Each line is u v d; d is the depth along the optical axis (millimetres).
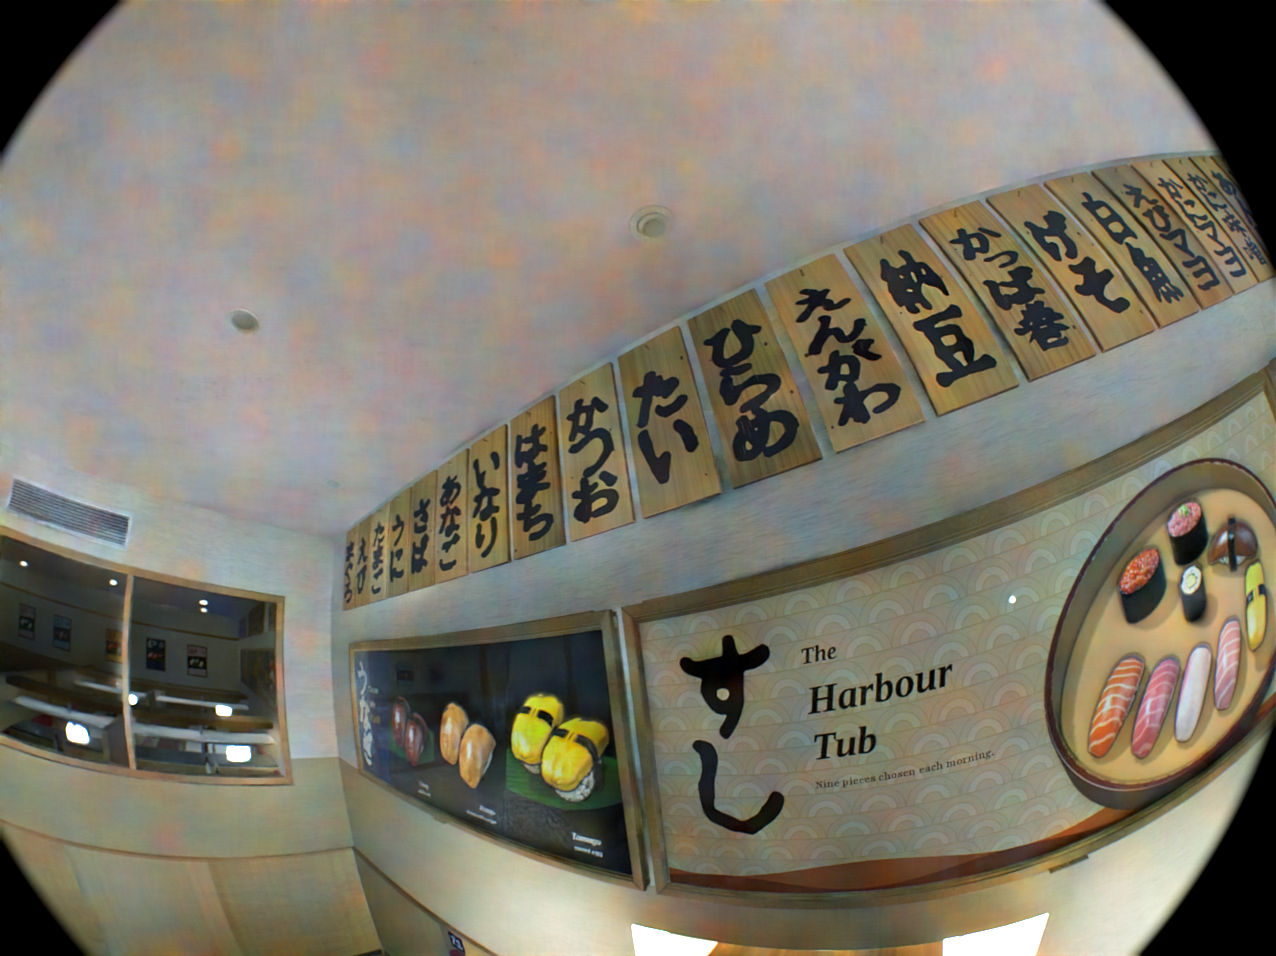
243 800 1187
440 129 467
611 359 1100
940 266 588
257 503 1634
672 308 961
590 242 755
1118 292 315
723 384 853
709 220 718
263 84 261
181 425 955
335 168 470
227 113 269
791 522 723
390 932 1195
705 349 900
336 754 1755
